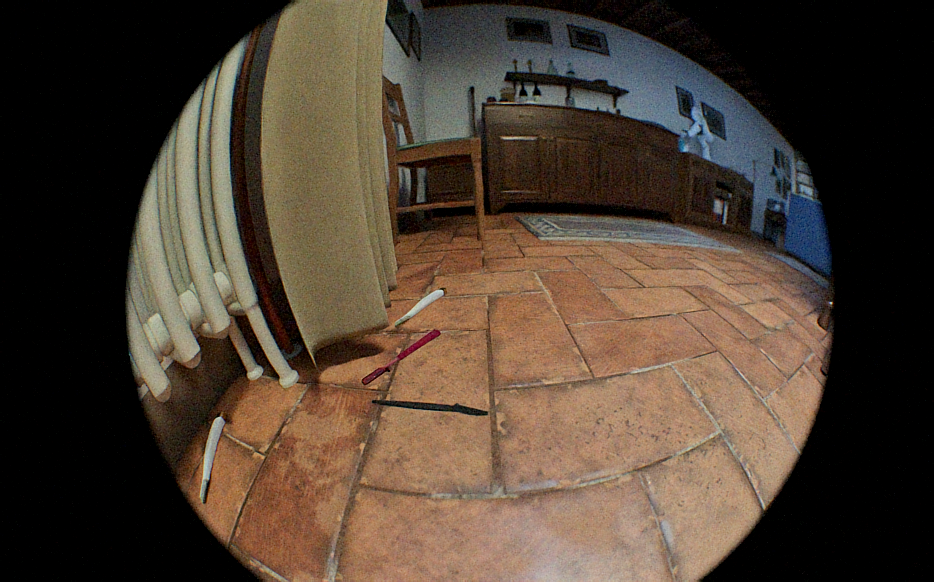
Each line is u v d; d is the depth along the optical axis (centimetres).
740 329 31.0
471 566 10.5
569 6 103.6
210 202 15.5
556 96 169.7
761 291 44.8
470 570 10.2
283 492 13.5
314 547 9.4
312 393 27.1
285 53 11.0
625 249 84.3
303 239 23.4
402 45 92.3
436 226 148.0
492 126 149.7
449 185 178.6
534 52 145.9
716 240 121.8
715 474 11.7
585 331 37.8
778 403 13.5
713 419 17.7
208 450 12.4
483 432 22.9
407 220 145.2
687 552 6.3
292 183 20.2
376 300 30.6
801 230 82.5
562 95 168.7
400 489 16.9
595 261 70.8
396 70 96.9
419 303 47.5
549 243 93.2
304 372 30.9
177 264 12.9
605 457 18.2
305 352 35.6
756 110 107.0
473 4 112.7
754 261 78.2
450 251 88.1
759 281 52.5
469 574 9.8
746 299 41.5
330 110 18.5
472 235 112.9
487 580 9.3
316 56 13.6
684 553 6.4
